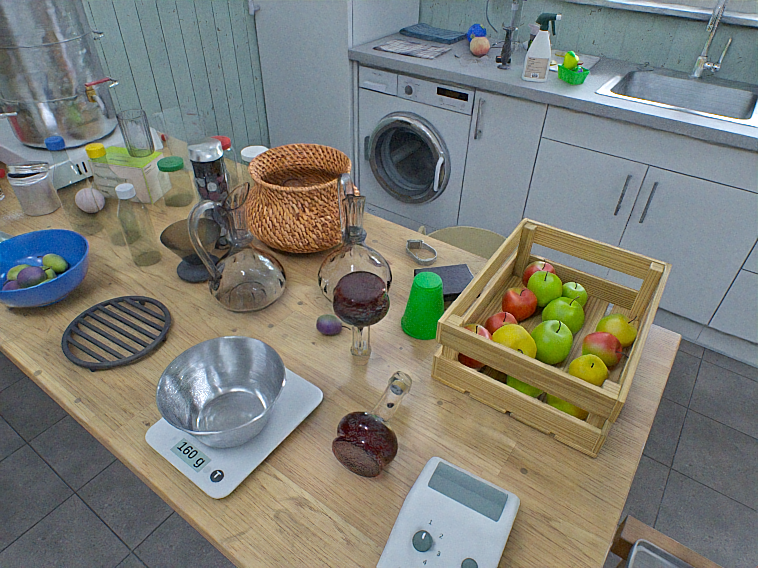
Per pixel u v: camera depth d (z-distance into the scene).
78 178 1.317
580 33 2.247
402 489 0.685
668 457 1.694
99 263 1.071
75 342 0.866
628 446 0.742
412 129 2.284
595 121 1.840
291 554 0.618
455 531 0.563
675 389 1.922
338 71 2.374
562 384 0.684
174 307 0.966
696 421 1.809
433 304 0.872
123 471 1.629
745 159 1.628
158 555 1.429
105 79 1.238
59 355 0.866
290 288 1.015
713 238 1.806
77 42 1.222
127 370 0.842
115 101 2.118
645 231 1.936
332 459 0.719
